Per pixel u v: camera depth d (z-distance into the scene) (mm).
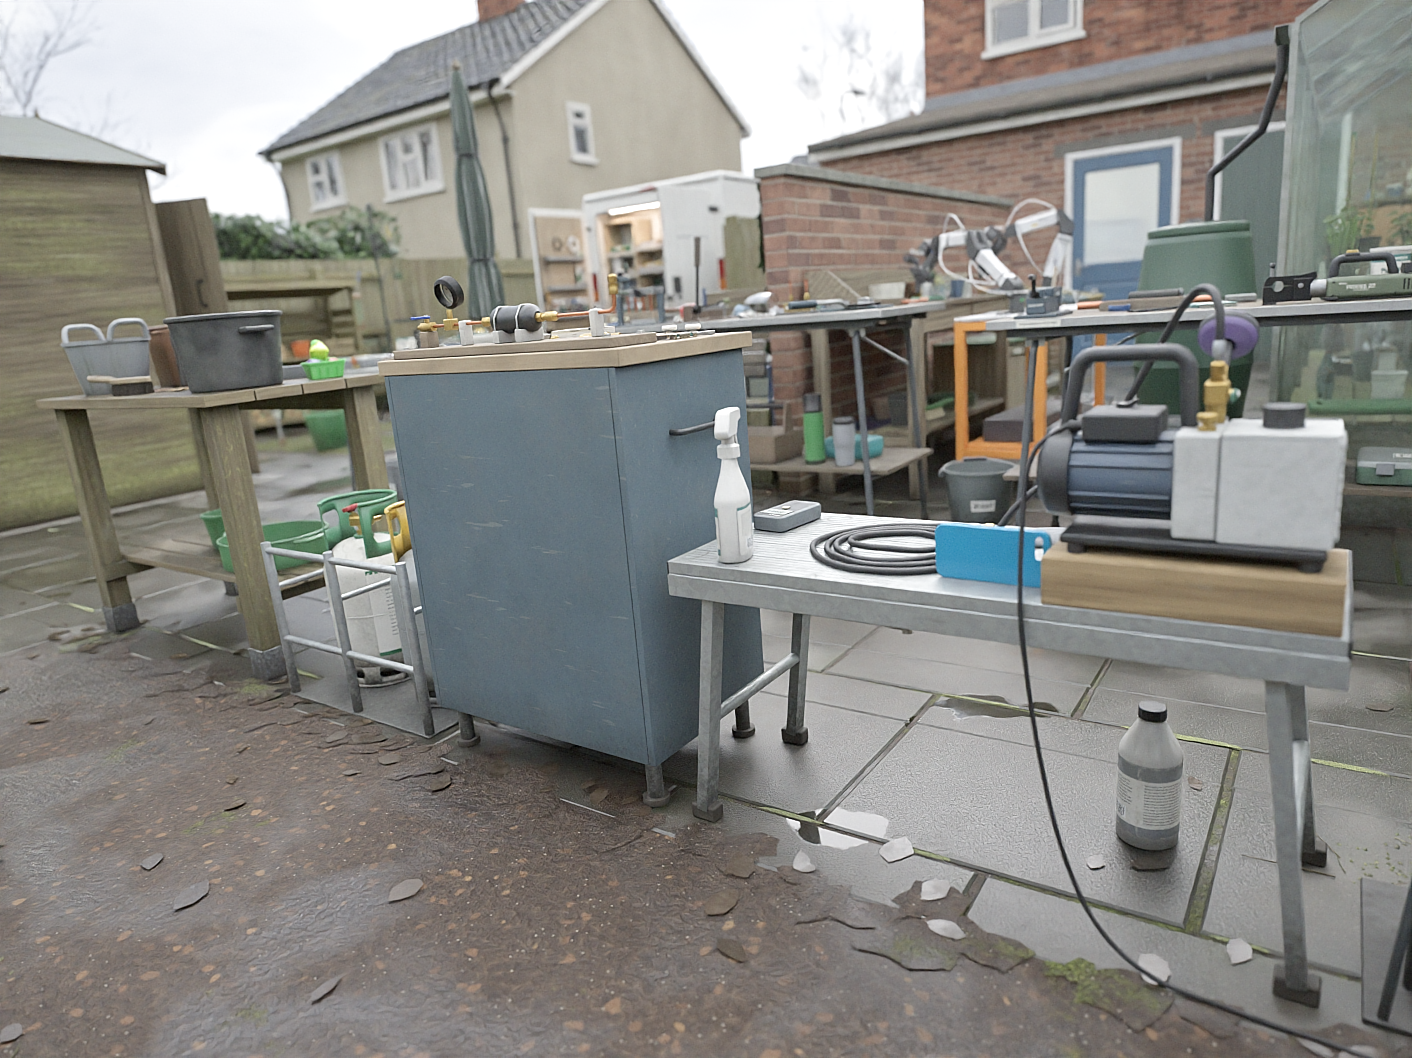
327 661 2628
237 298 9360
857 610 1344
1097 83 9493
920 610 1285
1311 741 1747
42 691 2571
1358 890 1325
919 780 1729
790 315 3224
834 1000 1205
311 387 2506
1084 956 1244
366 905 1487
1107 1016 1140
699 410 1688
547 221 10025
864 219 4654
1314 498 1000
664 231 8881
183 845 1711
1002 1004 1174
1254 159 7959
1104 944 1263
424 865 1587
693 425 1676
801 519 1691
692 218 9267
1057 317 2713
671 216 8970
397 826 1719
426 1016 1235
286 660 2372
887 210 4875
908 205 5099
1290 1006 1128
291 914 1479
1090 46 11304
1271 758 1078
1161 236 3310
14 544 4715
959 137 9341
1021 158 9051
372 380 2664
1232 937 1255
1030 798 1637
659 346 1556
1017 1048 1104
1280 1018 1111
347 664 2203
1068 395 1171
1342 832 1462
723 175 9542
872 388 4881
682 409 1644
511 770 1895
